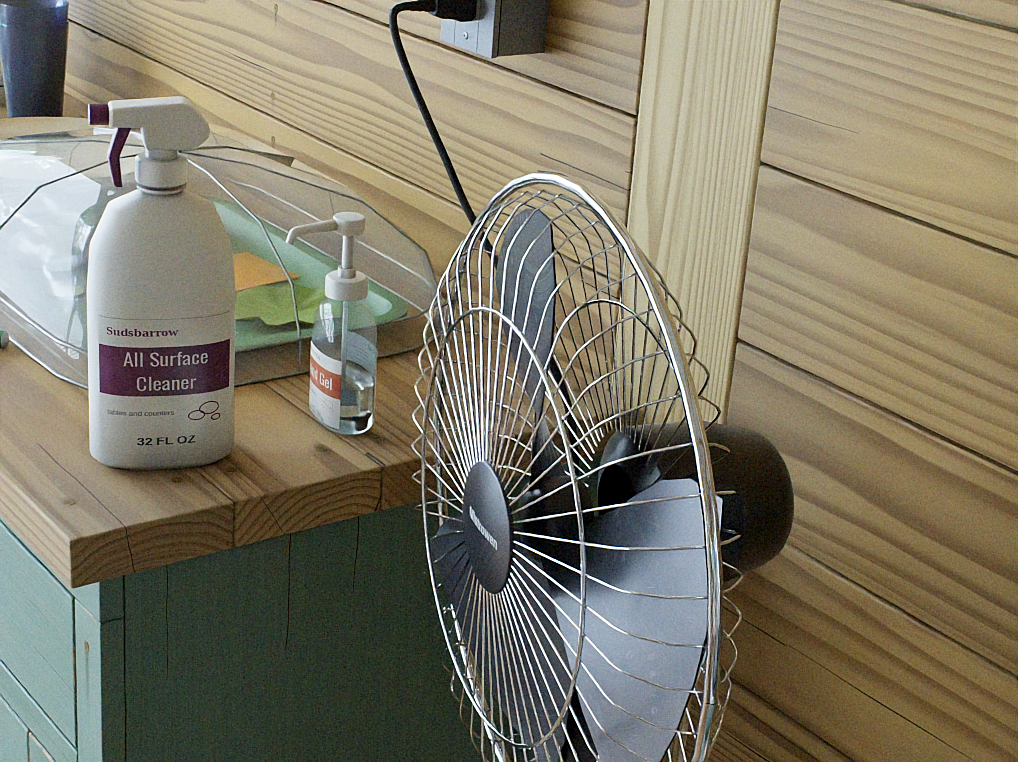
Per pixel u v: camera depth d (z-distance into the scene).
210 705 1.351
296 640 1.380
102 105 1.223
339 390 1.370
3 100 2.228
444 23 1.523
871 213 1.247
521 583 1.138
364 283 1.364
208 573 1.307
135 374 1.273
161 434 1.295
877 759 1.336
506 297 1.157
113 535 1.221
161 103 1.228
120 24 2.165
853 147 1.250
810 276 1.305
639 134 1.430
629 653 0.983
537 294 1.056
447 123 1.644
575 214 1.515
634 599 0.986
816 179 1.284
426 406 1.167
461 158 1.636
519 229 1.094
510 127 1.568
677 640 0.941
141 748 1.325
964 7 1.153
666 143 1.406
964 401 1.209
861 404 1.287
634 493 1.159
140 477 1.298
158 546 1.247
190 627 1.314
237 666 1.353
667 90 1.394
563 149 1.513
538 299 1.054
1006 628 1.214
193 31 2.015
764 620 1.411
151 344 1.267
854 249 1.266
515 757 1.072
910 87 1.200
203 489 1.287
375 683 1.446
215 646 1.334
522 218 1.082
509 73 1.556
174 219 1.244
